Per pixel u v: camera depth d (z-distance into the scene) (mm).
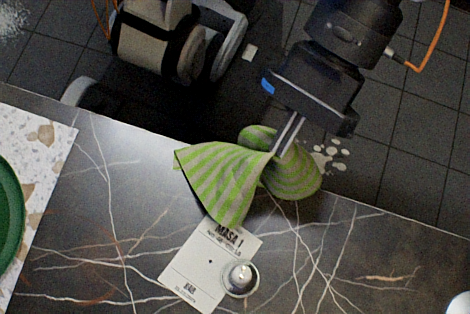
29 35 1901
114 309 736
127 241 766
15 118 813
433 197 1768
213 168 758
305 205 791
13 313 727
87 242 763
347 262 768
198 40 1194
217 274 756
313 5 1977
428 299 754
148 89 1662
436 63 1924
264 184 797
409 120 1849
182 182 795
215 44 1515
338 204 793
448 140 1833
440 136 1836
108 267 754
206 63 1514
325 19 591
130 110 1615
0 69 1856
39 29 1910
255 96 1667
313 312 745
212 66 1525
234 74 1687
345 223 785
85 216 774
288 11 1963
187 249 765
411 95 1879
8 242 749
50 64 1867
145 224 774
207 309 739
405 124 1844
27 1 1947
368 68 608
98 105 1556
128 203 783
